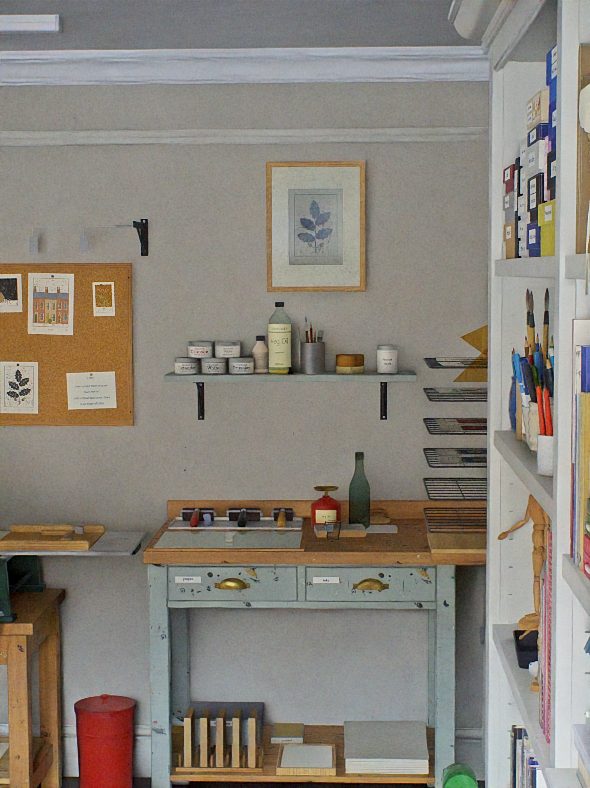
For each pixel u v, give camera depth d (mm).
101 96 4992
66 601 5137
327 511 4824
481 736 5090
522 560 2776
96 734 4871
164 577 4502
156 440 5079
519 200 2431
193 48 4855
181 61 4903
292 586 4492
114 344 5046
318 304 5019
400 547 4509
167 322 5045
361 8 4126
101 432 5084
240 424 5063
